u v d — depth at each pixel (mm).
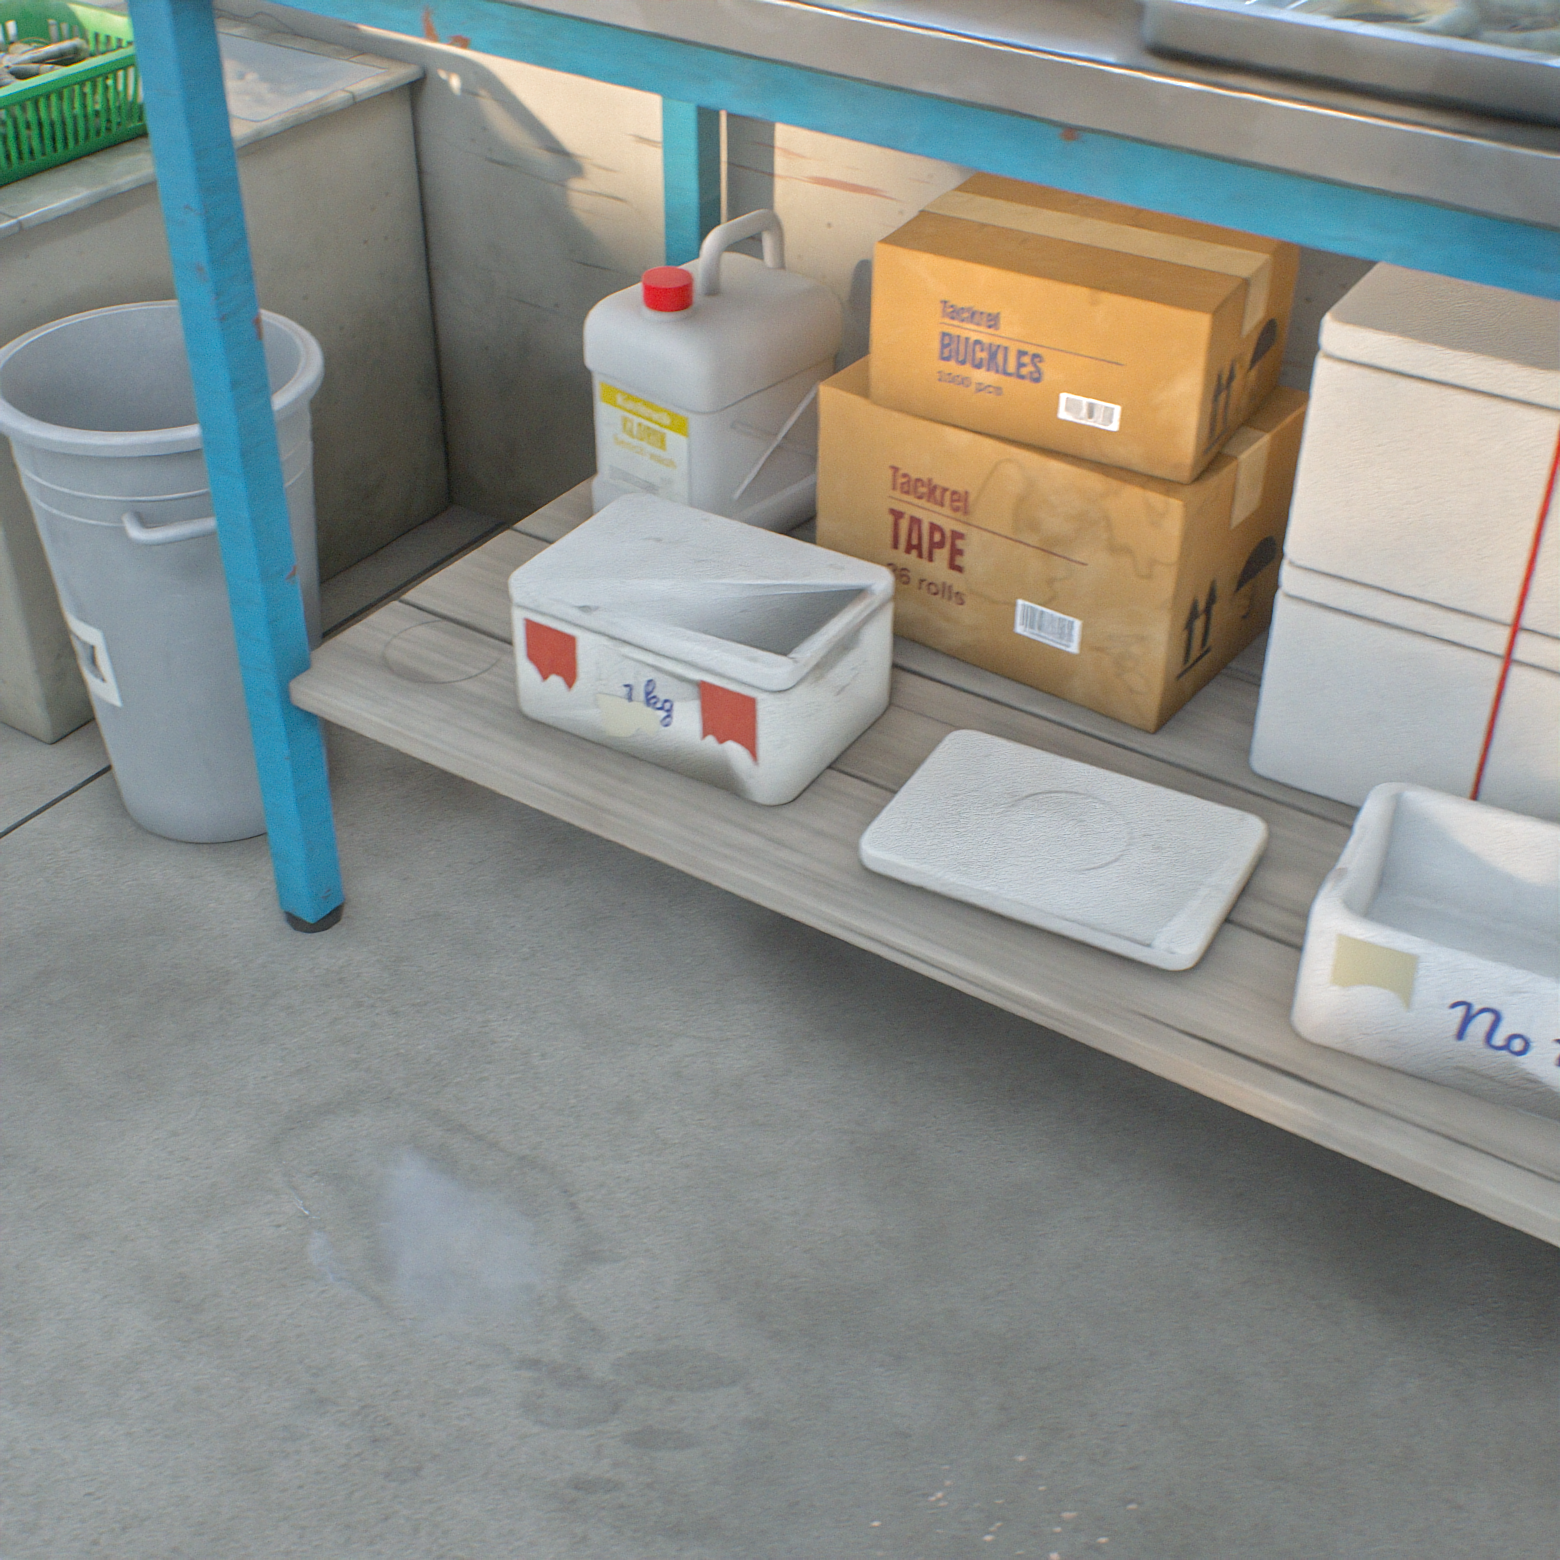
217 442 1552
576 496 1925
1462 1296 1504
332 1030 1713
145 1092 1654
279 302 2089
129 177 1864
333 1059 1685
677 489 1784
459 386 2330
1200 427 1508
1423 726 1485
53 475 1683
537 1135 1620
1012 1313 1486
